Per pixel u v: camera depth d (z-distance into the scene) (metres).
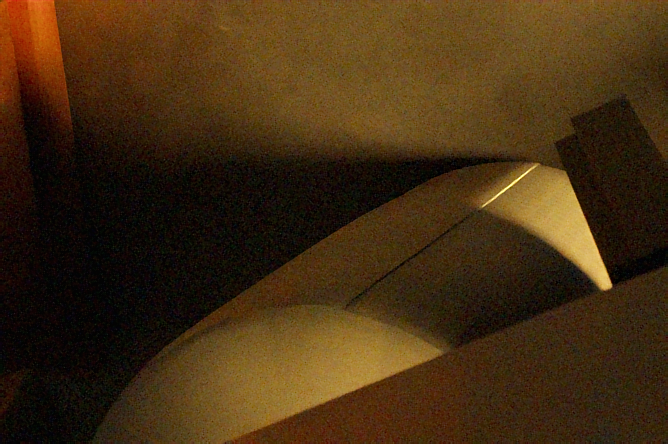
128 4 0.214
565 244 0.170
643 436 0.064
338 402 0.079
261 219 0.214
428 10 0.203
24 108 0.215
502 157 0.203
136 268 0.220
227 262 0.216
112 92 0.217
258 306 0.134
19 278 0.209
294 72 0.209
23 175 0.211
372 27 0.205
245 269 0.216
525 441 0.068
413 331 0.130
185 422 0.137
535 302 0.150
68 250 0.217
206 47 0.212
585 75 0.198
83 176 0.220
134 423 0.138
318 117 0.209
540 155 0.202
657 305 0.074
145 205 0.218
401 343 0.130
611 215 0.126
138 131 0.217
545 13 0.199
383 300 0.135
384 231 0.160
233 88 0.212
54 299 0.218
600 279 0.167
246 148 0.213
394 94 0.206
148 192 0.218
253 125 0.212
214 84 0.213
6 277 0.206
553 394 0.070
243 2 0.210
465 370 0.076
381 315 0.131
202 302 0.218
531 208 0.177
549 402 0.070
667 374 0.068
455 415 0.072
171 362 0.136
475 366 0.076
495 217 0.169
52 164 0.215
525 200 0.179
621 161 0.132
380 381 0.080
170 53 0.214
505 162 0.199
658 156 0.129
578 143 0.144
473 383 0.075
